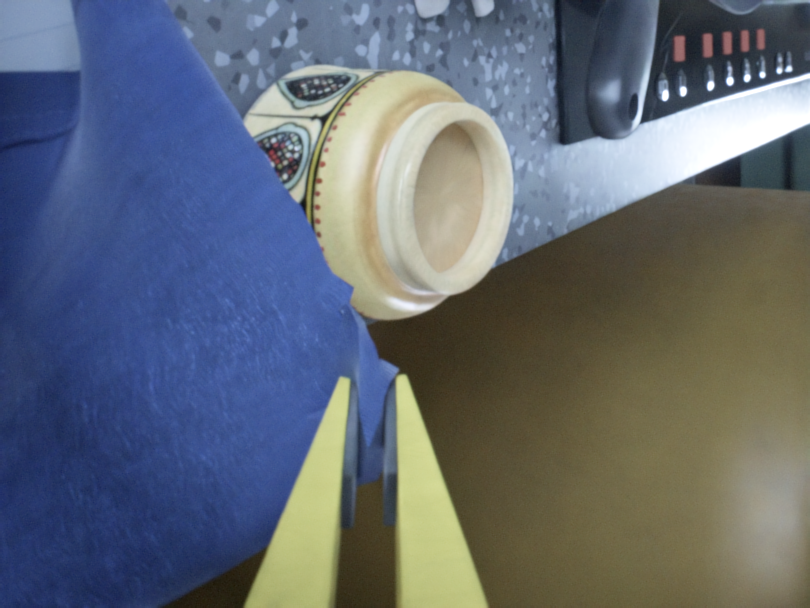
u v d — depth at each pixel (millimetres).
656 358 964
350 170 276
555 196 487
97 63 203
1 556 165
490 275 1141
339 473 133
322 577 109
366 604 985
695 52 655
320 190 275
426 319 1117
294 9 323
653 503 875
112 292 185
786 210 1143
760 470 856
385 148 283
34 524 166
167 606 1142
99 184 198
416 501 126
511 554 918
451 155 312
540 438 958
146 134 192
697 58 659
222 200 183
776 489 846
